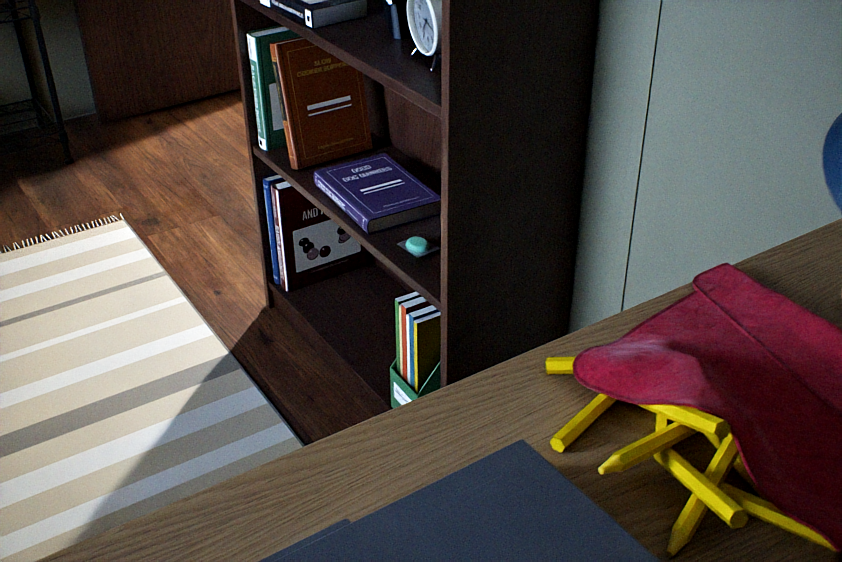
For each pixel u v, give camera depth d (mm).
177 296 2172
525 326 1536
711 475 614
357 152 1868
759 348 760
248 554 594
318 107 1795
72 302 2157
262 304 2151
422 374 1621
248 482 646
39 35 2568
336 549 559
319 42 1515
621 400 691
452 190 1313
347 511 623
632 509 621
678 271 1334
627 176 1359
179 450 1745
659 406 668
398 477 648
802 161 1101
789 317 786
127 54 2935
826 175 444
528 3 1235
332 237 2051
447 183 1303
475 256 1398
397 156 1866
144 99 3033
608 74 1332
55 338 2041
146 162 2776
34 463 1721
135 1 2877
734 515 557
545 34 1275
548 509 584
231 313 2122
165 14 2950
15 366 1961
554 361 732
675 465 623
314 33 1525
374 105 1924
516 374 740
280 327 2075
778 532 603
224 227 2448
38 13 2539
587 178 1441
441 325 1448
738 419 633
